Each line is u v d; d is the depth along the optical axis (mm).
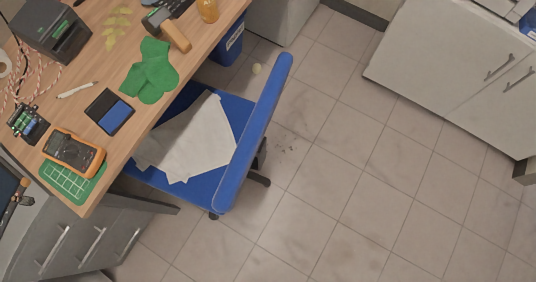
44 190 643
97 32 792
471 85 1120
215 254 1281
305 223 1325
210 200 910
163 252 1282
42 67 749
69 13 678
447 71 1136
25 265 642
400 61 1247
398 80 1365
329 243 1295
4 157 667
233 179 534
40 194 637
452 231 1304
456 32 953
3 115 708
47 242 698
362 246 1290
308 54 1627
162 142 970
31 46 741
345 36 1669
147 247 1288
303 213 1340
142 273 1250
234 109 1013
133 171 940
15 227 608
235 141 974
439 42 1036
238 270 1258
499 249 1268
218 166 945
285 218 1333
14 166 659
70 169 621
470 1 860
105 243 1003
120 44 776
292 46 1646
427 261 1262
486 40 904
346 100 1532
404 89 1398
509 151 1313
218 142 972
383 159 1424
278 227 1319
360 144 1450
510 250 1264
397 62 1263
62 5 665
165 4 799
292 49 1639
